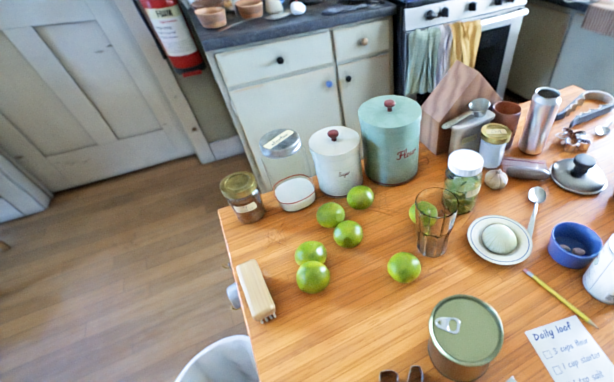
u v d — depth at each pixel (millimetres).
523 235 692
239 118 1513
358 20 1477
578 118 989
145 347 1341
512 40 1921
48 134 1837
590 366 522
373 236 720
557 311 587
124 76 1831
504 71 2044
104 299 1500
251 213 735
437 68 1667
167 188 2023
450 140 877
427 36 1556
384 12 1511
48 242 1747
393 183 822
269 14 1472
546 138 872
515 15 1739
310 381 517
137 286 1541
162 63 1746
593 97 1108
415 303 606
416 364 530
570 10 1994
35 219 1867
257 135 1604
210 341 1348
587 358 530
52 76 1695
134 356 1318
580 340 550
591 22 1858
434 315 508
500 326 488
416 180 846
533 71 2354
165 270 1599
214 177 2085
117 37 1714
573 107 1049
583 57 2011
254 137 1603
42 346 1364
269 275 657
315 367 532
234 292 834
